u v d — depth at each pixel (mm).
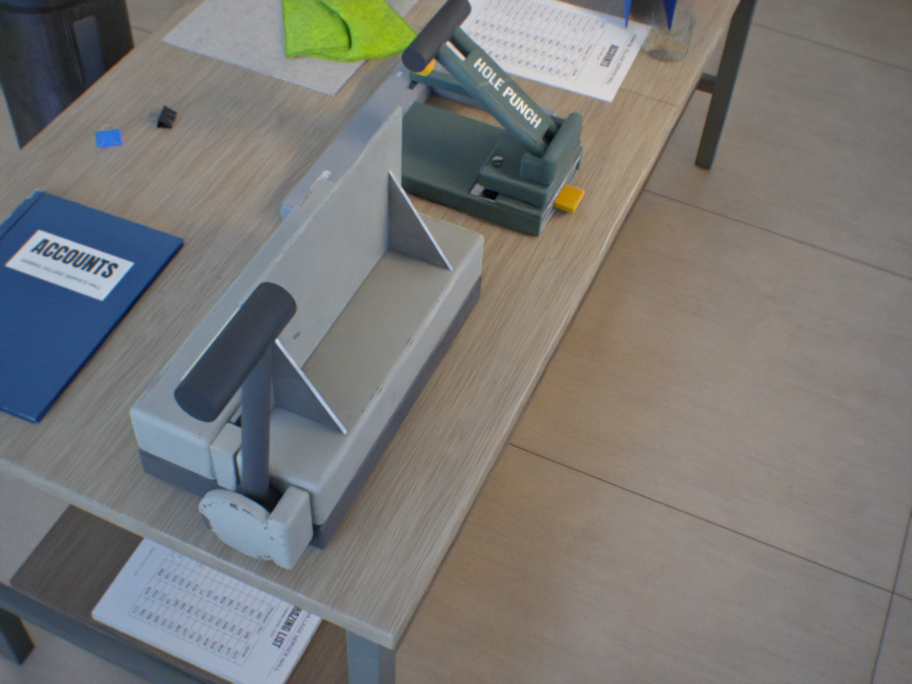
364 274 1212
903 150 2796
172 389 1115
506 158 1428
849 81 2971
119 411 1232
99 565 1677
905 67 3028
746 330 2381
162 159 1499
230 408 1104
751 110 2867
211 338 1160
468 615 1932
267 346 856
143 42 1667
